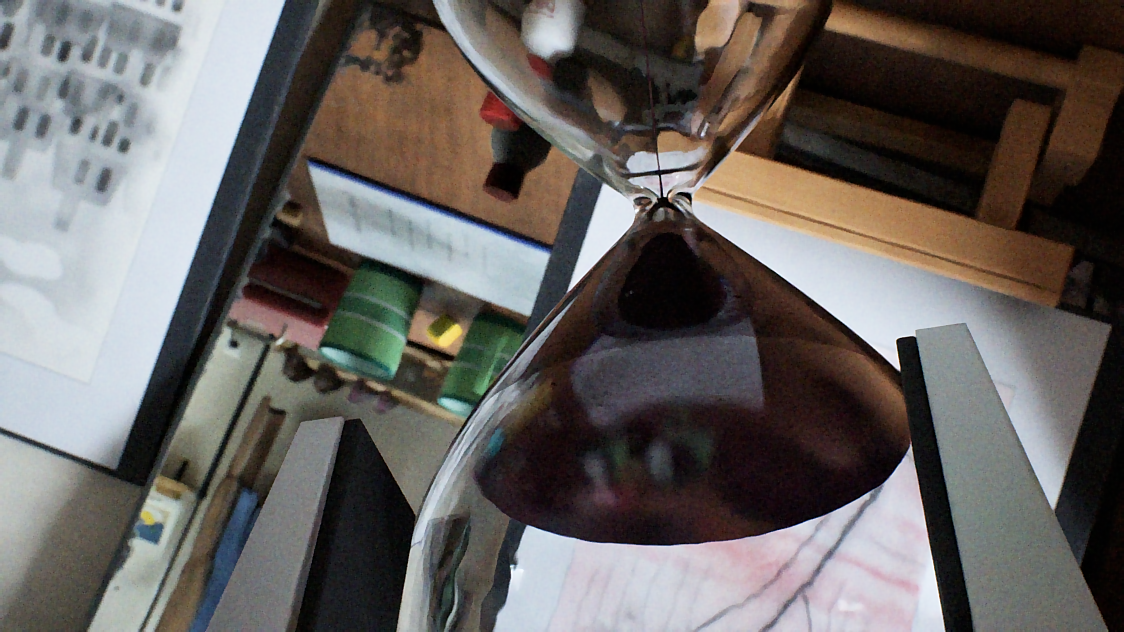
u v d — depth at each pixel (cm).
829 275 63.5
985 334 61.7
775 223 61.7
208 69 75.4
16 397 75.9
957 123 72.5
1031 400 61.0
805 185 61.5
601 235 66.0
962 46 60.7
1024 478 11.2
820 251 63.7
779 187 61.8
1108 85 58.7
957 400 12.1
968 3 59.7
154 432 75.5
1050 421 60.7
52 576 75.0
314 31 81.9
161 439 75.7
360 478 14.0
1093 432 60.3
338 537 13.2
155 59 75.5
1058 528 10.8
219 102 75.4
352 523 13.6
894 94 71.8
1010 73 60.6
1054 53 61.2
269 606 12.5
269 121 75.2
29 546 75.3
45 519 75.6
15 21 75.9
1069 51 60.6
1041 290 58.8
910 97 71.5
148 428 75.5
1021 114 62.0
